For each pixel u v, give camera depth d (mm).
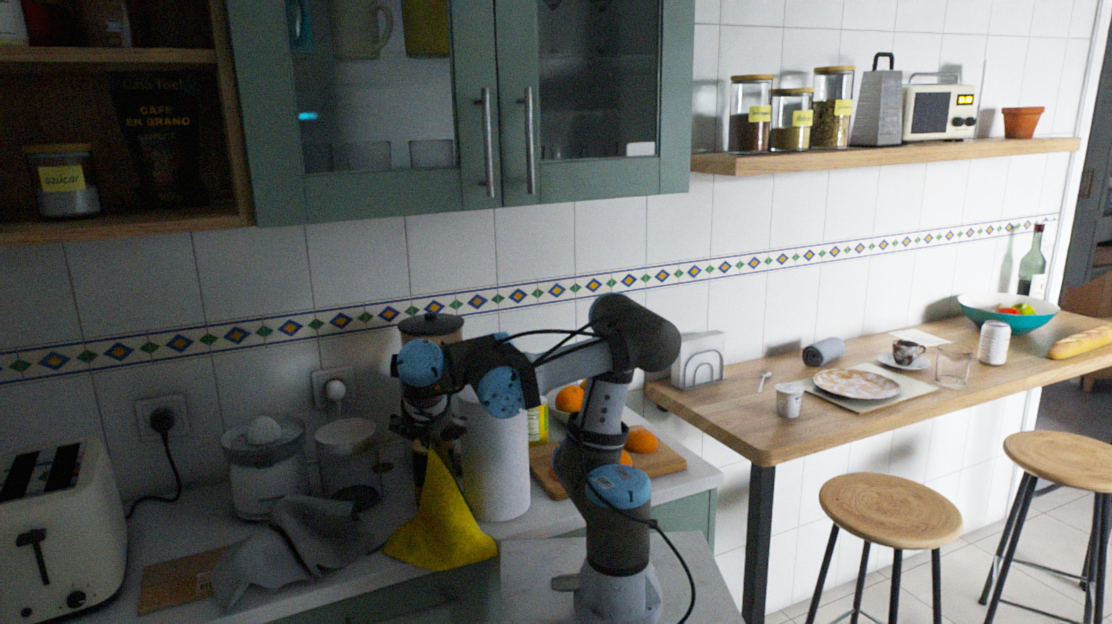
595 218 1639
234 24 943
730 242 1833
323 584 1087
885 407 1628
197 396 1353
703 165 1631
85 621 1018
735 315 1902
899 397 1667
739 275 1873
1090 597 2102
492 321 1588
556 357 855
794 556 2263
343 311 1435
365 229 1414
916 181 2084
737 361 1946
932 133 1894
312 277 1392
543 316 1643
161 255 1267
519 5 1104
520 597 1024
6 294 1181
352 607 1123
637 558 938
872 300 2127
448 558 1134
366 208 1078
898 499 1748
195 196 1148
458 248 1510
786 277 1950
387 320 1480
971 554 2558
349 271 1421
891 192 2049
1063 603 2296
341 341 1449
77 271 1217
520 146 1162
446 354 947
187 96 1118
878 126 1762
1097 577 1883
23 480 1134
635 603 941
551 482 1336
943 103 1878
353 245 1412
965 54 2044
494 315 1587
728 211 1805
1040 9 2138
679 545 1138
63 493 1002
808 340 2049
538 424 1492
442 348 955
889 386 1703
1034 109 2010
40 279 1197
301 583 1090
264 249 1341
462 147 1120
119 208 1157
